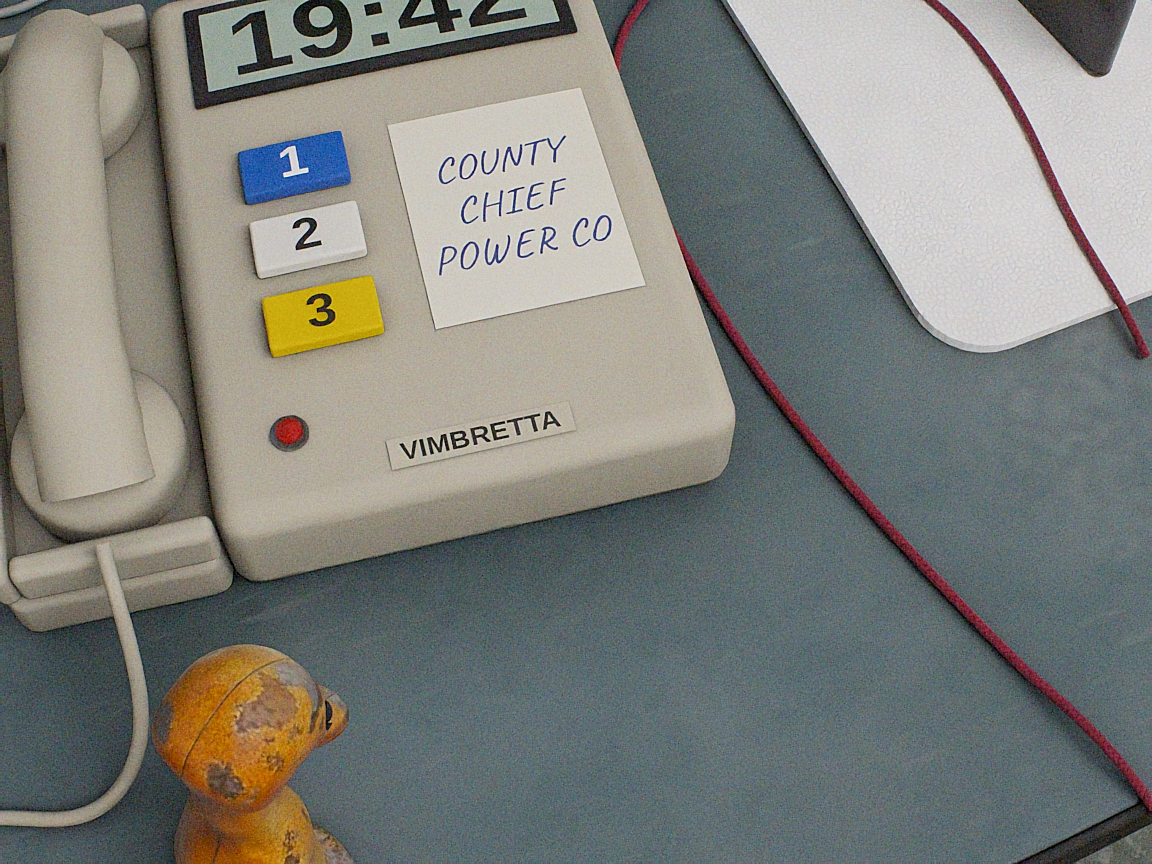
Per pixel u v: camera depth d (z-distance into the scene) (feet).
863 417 1.595
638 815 1.401
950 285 1.654
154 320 1.548
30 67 1.490
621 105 1.617
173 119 1.605
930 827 1.396
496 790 1.411
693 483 1.529
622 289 1.504
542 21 1.656
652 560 1.519
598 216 1.544
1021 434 1.588
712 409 1.449
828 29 1.822
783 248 1.691
